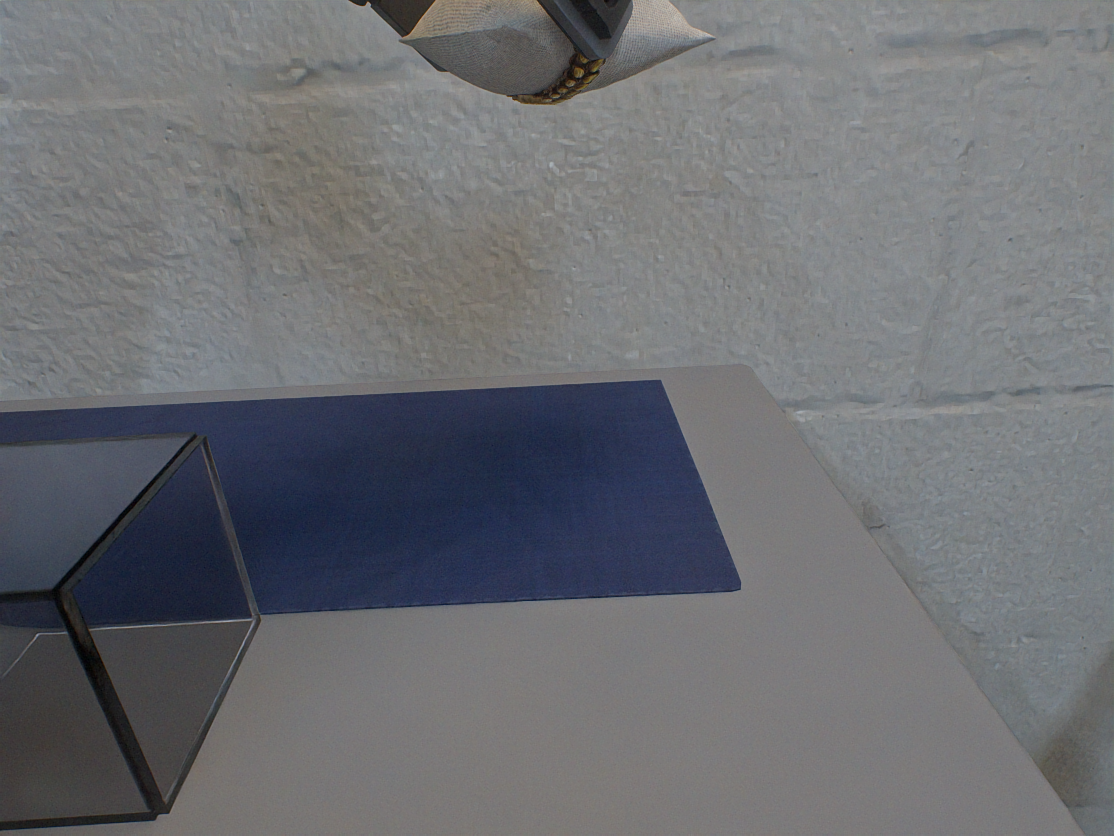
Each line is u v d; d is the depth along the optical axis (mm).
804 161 435
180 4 392
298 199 439
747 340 486
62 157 425
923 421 516
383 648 242
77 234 445
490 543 291
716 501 313
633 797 188
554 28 218
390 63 407
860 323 482
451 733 209
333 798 192
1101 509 554
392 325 476
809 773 192
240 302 467
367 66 407
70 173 429
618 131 425
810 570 268
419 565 280
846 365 496
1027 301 478
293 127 421
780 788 189
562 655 235
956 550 569
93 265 454
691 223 450
